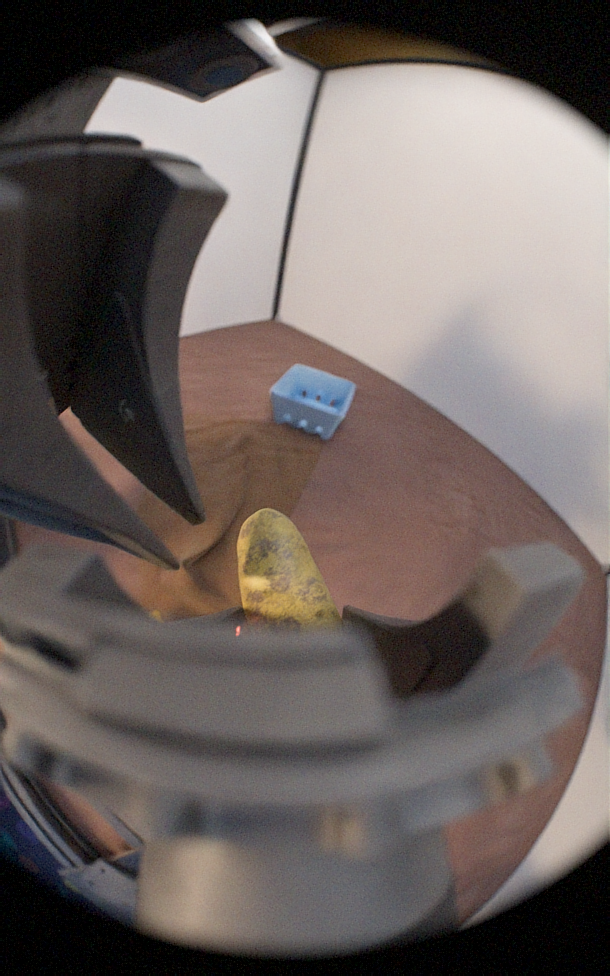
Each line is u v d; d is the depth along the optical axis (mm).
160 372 63
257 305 821
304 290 758
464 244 372
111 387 66
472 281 418
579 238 170
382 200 414
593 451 378
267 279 760
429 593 334
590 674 239
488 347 482
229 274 658
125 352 54
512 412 514
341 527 381
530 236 253
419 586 339
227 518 339
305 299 777
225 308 746
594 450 375
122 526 63
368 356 743
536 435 488
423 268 479
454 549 387
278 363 662
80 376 68
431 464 509
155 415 69
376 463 479
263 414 513
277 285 799
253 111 222
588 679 233
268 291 803
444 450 551
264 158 381
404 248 475
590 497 418
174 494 99
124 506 63
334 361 729
